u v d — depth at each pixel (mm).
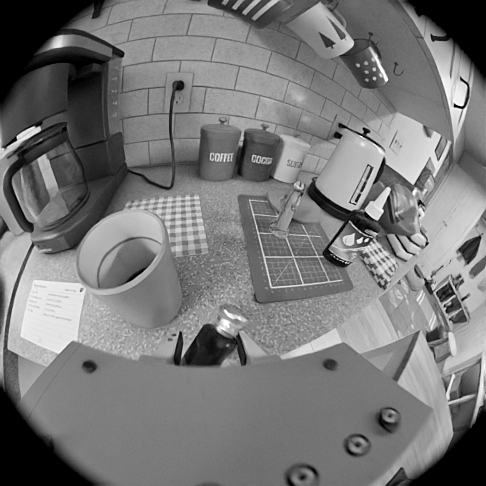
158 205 267
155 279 93
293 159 395
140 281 79
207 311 168
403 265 321
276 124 411
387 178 454
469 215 828
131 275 156
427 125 268
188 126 344
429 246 1668
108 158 212
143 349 119
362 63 116
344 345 63
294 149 374
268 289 200
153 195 287
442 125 174
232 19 123
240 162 394
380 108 383
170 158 395
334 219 370
